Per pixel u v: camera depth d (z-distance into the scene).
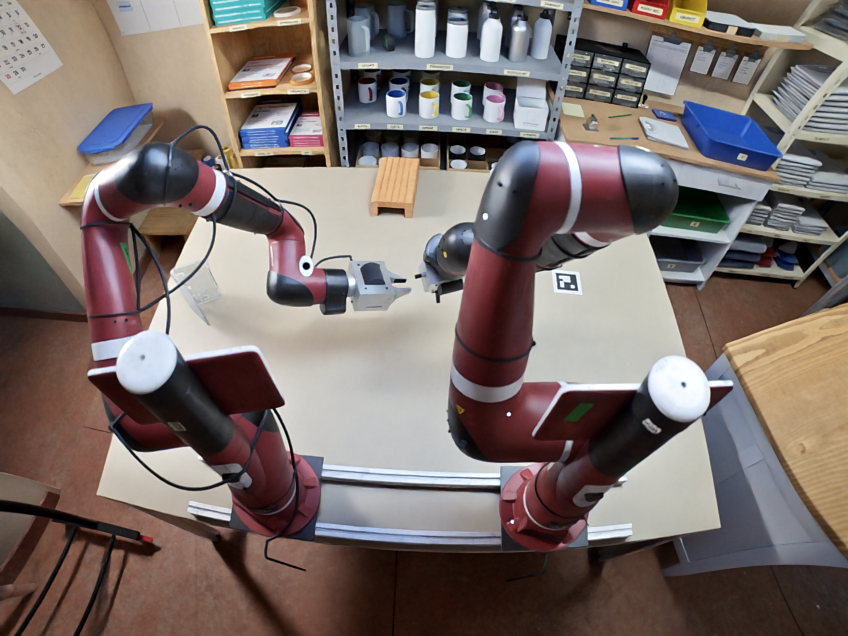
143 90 1.976
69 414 1.810
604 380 1.171
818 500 0.825
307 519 0.900
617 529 0.903
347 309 1.290
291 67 1.769
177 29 1.722
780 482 0.917
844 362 1.059
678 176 1.746
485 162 2.070
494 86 1.850
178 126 2.190
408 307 1.299
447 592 1.488
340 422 1.089
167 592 1.395
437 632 1.390
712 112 1.776
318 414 1.099
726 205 2.073
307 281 0.979
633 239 1.498
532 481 0.849
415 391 1.145
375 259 1.404
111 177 0.614
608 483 0.621
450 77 1.996
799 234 2.082
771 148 1.628
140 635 1.295
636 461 0.541
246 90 1.647
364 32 1.495
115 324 0.656
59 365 1.969
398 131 2.161
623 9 1.418
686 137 1.754
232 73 1.672
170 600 1.378
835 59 1.662
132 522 1.547
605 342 1.243
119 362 0.444
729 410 1.119
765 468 0.972
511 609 1.443
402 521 0.950
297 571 1.511
